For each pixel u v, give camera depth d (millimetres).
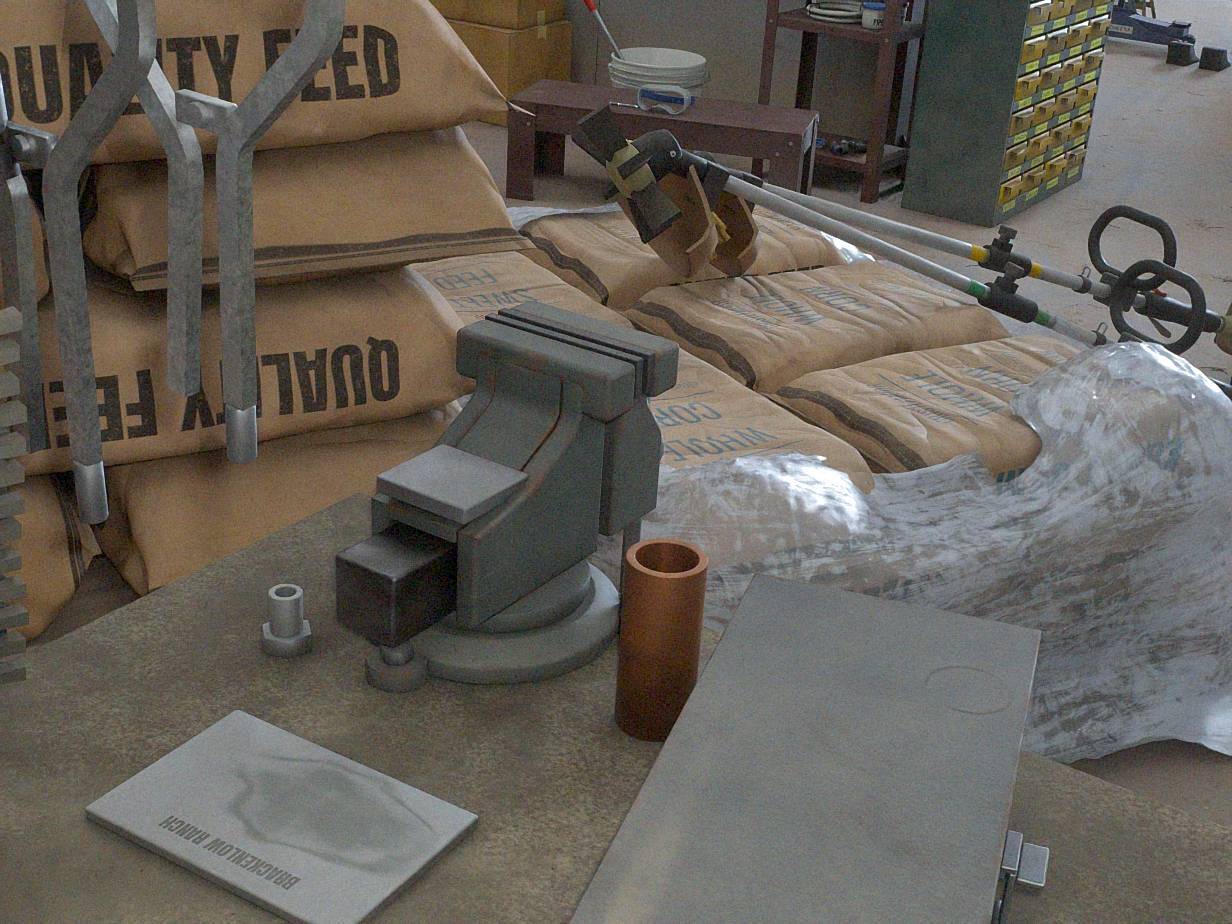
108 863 858
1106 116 6507
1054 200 5284
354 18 1411
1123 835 931
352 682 1028
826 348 2579
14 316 532
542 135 5170
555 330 1100
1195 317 2874
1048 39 4895
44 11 1273
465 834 892
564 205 4899
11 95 1280
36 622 1475
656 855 686
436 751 966
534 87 4977
